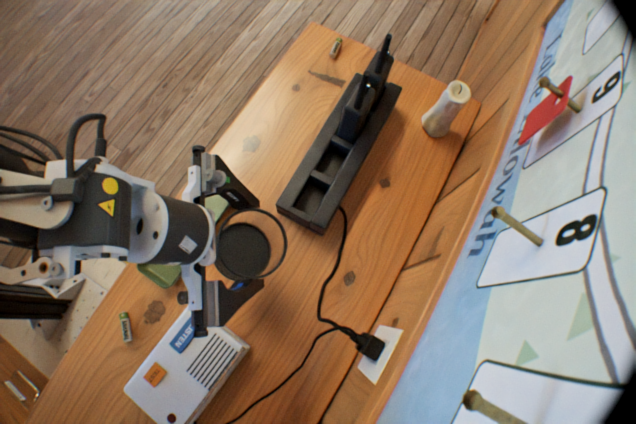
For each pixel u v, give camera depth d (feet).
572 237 0.516
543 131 0.853
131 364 1.691
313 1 5.728
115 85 5.236
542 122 0.740
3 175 0.591
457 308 0.811
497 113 1.642
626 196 0.424
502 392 0.475
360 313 1.762
